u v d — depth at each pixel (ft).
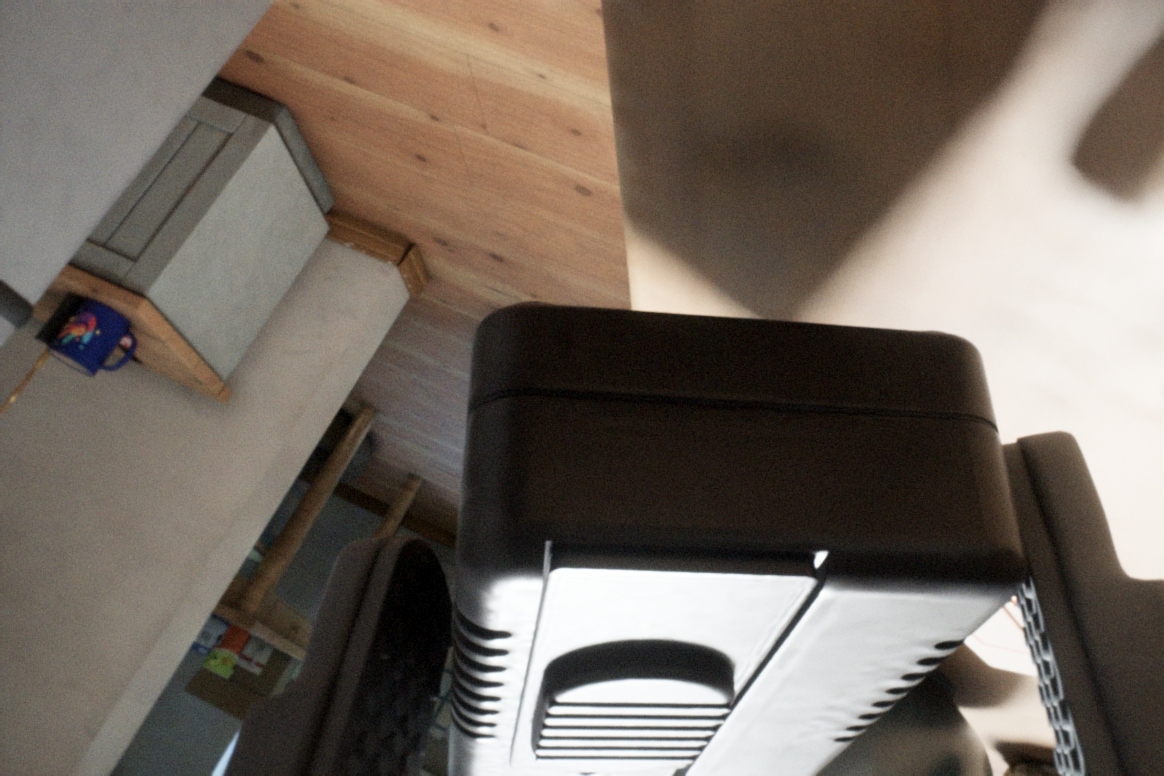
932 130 0.466
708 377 0.407
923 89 0.447
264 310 6.974
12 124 3.937
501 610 0.383
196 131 6.335
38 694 6.201
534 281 7.125
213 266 6.316
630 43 0.503
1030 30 0.398
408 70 5.578
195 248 6.105
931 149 0.476
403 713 0.477
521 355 0.398
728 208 0.586
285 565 11.052
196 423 6.912
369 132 6.342
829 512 0.384
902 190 0.509
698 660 0.434
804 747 0.551
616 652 0.428
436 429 11.344
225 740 14.777
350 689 0.443
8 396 6.999
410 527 16.018
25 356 7.121
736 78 0.492
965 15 0.405
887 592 0.385
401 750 0.464
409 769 0.468
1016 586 0.395
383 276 7.367
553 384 0.393
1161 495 0.649
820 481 0.391
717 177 0.565
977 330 0.583
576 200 5.975
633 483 0.377
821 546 0.378
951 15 0.408
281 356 7.112
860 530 0.383
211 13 4.573
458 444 11.478
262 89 6.462
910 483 0.397
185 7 4.453
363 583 0.487
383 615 0.475
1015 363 0.594
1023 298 0.540
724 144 0.538
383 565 0.496
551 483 0.372
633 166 0.591
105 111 4.254
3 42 3.831
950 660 1.135
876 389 0.417
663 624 0.408
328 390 7.139
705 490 0.381
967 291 0.556
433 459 12.528
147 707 6.497
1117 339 0.536
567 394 0.393
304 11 5.525
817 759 0.572
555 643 0.420
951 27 0.413
